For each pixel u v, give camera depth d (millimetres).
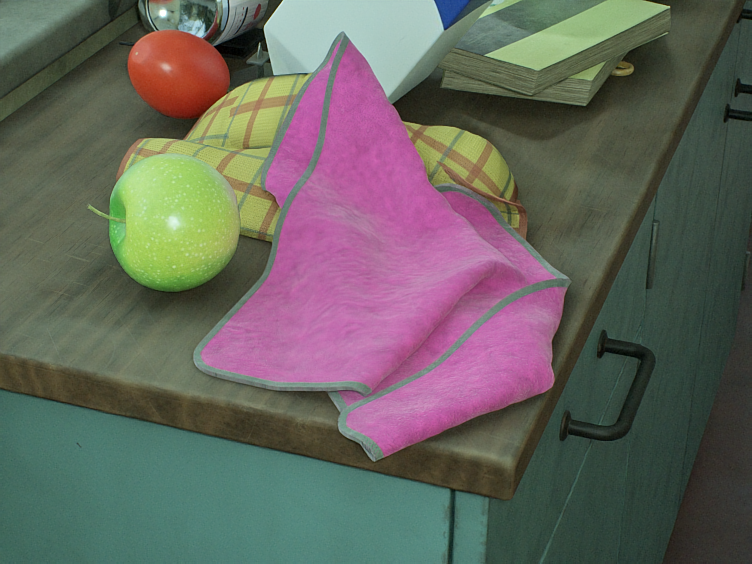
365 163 970
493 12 1199
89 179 1026
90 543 912
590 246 956
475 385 799
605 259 942
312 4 1060
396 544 835
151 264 866
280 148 978
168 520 883
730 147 1655
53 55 1172
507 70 1107
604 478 1195
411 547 833
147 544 897
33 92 1178
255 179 968
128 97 1141
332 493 834
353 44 991
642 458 1403
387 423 777
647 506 1510
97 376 832
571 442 1020
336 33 1061
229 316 876
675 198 1300
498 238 953
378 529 835
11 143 1072
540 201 1007
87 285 909
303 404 808
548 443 940
